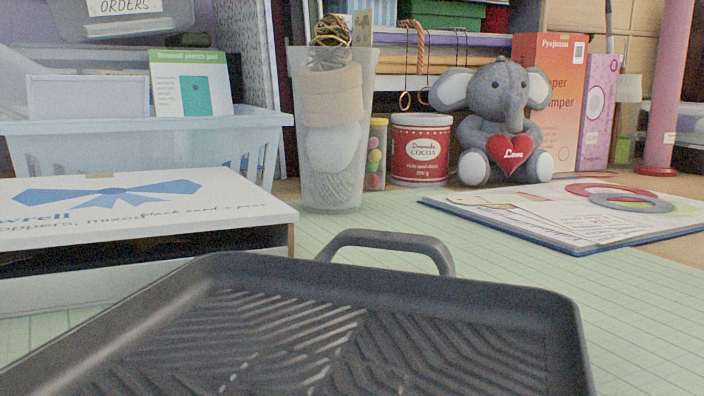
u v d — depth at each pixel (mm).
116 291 365
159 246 400
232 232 436
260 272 377
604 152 899
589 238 501
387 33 751
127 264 376
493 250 487
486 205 610
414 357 293
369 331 318
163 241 409
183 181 509
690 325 352
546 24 870
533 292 329
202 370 274
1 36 769
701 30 936
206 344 301
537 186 726
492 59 841
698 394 277
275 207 416
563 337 308
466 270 438
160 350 295
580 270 443
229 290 372
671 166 901
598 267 451
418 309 346
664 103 840
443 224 563
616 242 506
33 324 335
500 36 850
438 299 345
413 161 736
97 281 358
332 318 332
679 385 285
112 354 286
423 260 459
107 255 380
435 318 335
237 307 344
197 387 259
